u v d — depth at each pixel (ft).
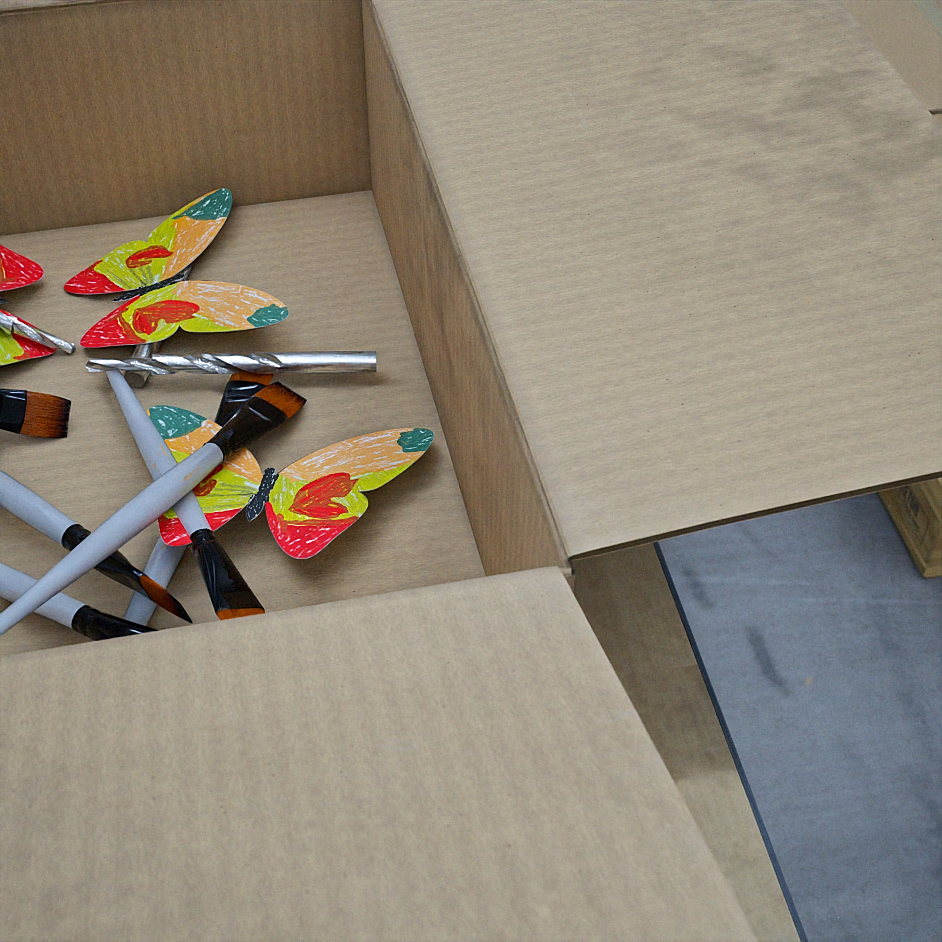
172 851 1.098
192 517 1.925
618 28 2.093
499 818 1.109
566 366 1.620
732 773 1.770
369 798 1.140
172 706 1.269
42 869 1.089
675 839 1.073
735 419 1.538
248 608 1.808
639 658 1.891
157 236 2.458
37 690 1.309
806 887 4.907
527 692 1.254
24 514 1.956
